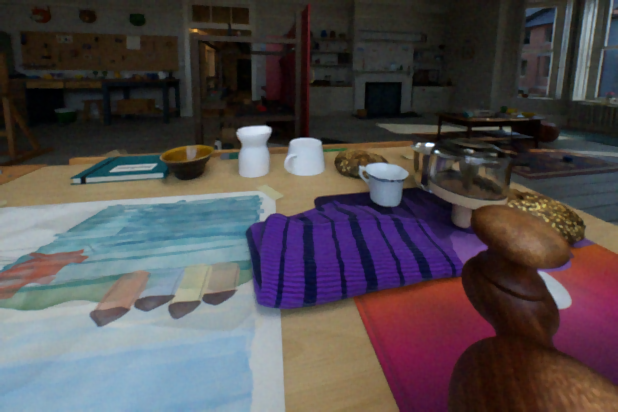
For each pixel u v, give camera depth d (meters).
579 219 0.279
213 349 0.160
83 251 0.248
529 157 2.252
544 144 2.701
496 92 4.113
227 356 0.156
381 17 4.488
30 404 0.133
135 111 3.635
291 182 0.414
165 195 0.366
